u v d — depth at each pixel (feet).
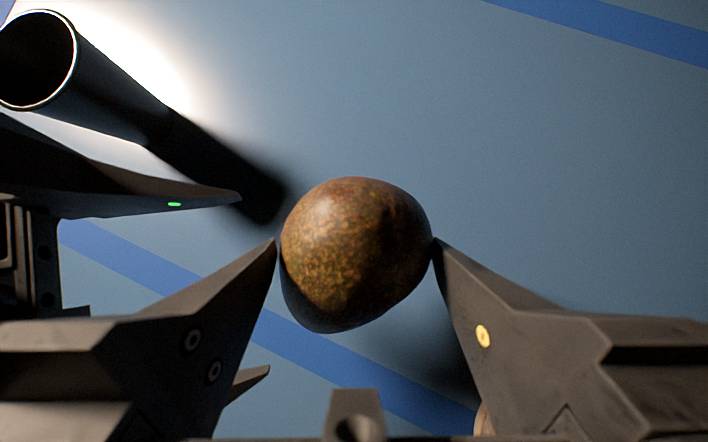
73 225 0.811
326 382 0.698
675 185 0.660
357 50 0.774
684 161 0.663
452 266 0.341
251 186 0.767
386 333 0.694
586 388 0.170
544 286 0.668
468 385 0.664
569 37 0.718
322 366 0.702
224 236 0.762
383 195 0.343
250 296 0.330
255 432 0.704
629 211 0.664
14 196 0.324
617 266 0.656
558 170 0.690
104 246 0.795
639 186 0.667
